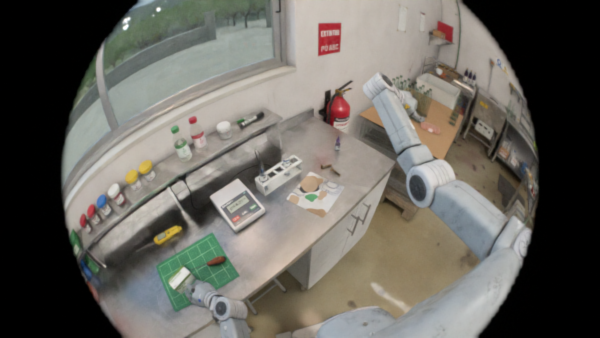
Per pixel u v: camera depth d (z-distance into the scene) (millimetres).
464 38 2123
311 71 1163
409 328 115
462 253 1533
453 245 1610
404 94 558
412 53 2009
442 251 1587
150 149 741
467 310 98
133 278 613
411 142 446
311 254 891
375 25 1294
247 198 860
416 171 410
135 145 675
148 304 550
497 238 213
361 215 1161
